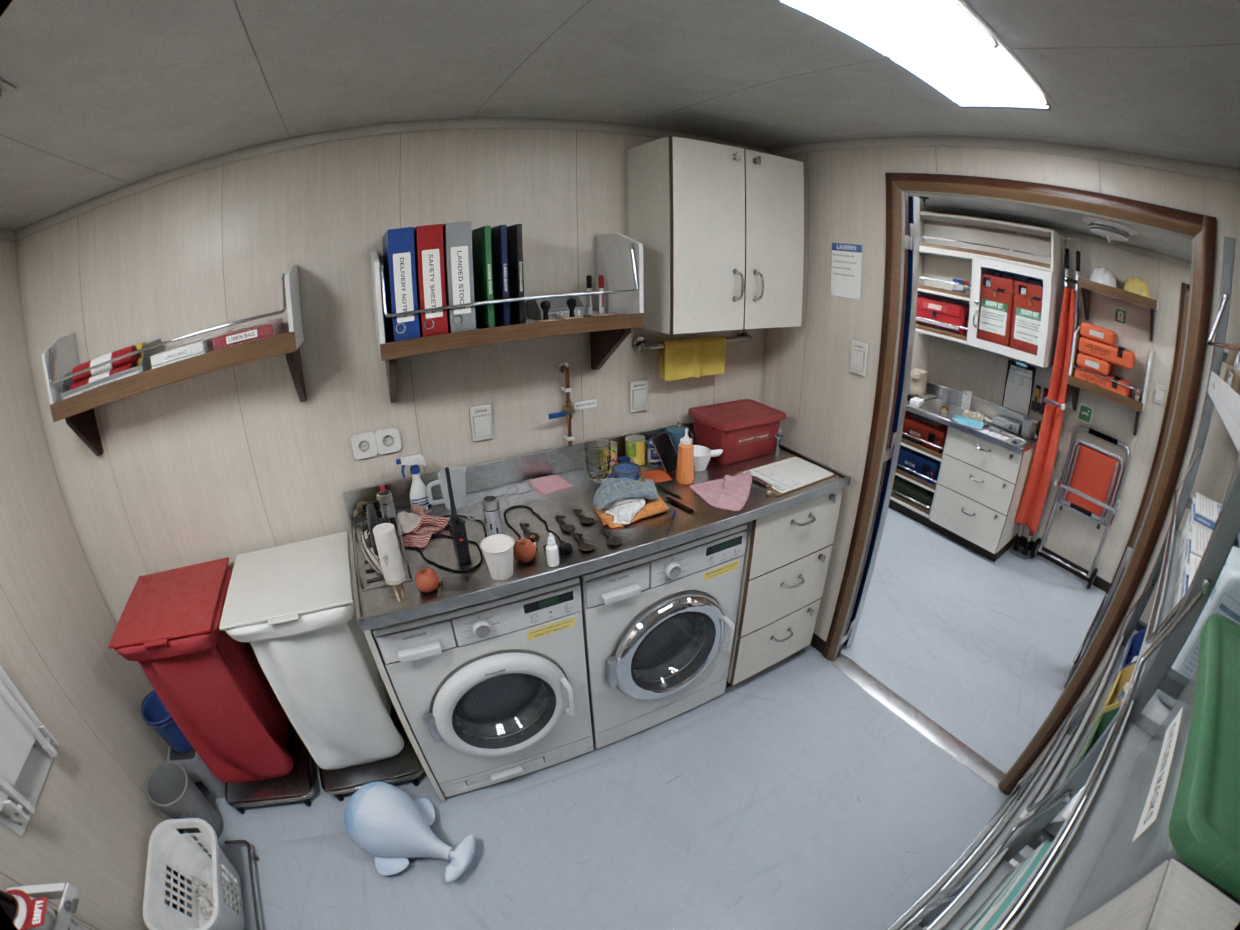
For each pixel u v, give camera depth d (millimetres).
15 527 673
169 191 946
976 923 368
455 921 1061
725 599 1819
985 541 2794
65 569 916
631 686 1674
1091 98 518
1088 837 245
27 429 780
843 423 1950
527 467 1883
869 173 1525
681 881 1257
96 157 559
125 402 1078
